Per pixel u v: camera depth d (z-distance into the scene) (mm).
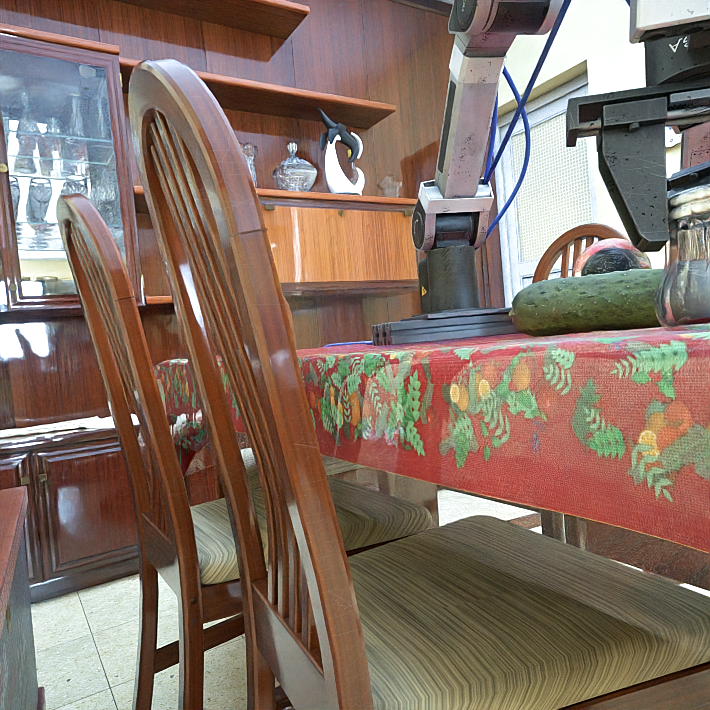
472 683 500
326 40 3011
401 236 2823
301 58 2933
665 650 549
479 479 370
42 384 2300
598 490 296
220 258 509
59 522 1942
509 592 647
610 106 351
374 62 3166
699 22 304
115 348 985
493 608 615
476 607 620
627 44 2700
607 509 294
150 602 1083
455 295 786
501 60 663
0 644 708
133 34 2511
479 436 365
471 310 788
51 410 2315
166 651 1111
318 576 443
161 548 949
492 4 574
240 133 2753
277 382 428
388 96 3210
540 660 525
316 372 567
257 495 1176
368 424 475
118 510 2038
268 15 2670
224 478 701
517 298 481
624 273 440
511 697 498
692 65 334
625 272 441
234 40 2749
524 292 477
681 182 456
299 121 2919
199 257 574
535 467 320
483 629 576
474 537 829
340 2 3060
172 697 1331
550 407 314
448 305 789
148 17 2546
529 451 331
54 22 2355
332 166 2745
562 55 2994
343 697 449
